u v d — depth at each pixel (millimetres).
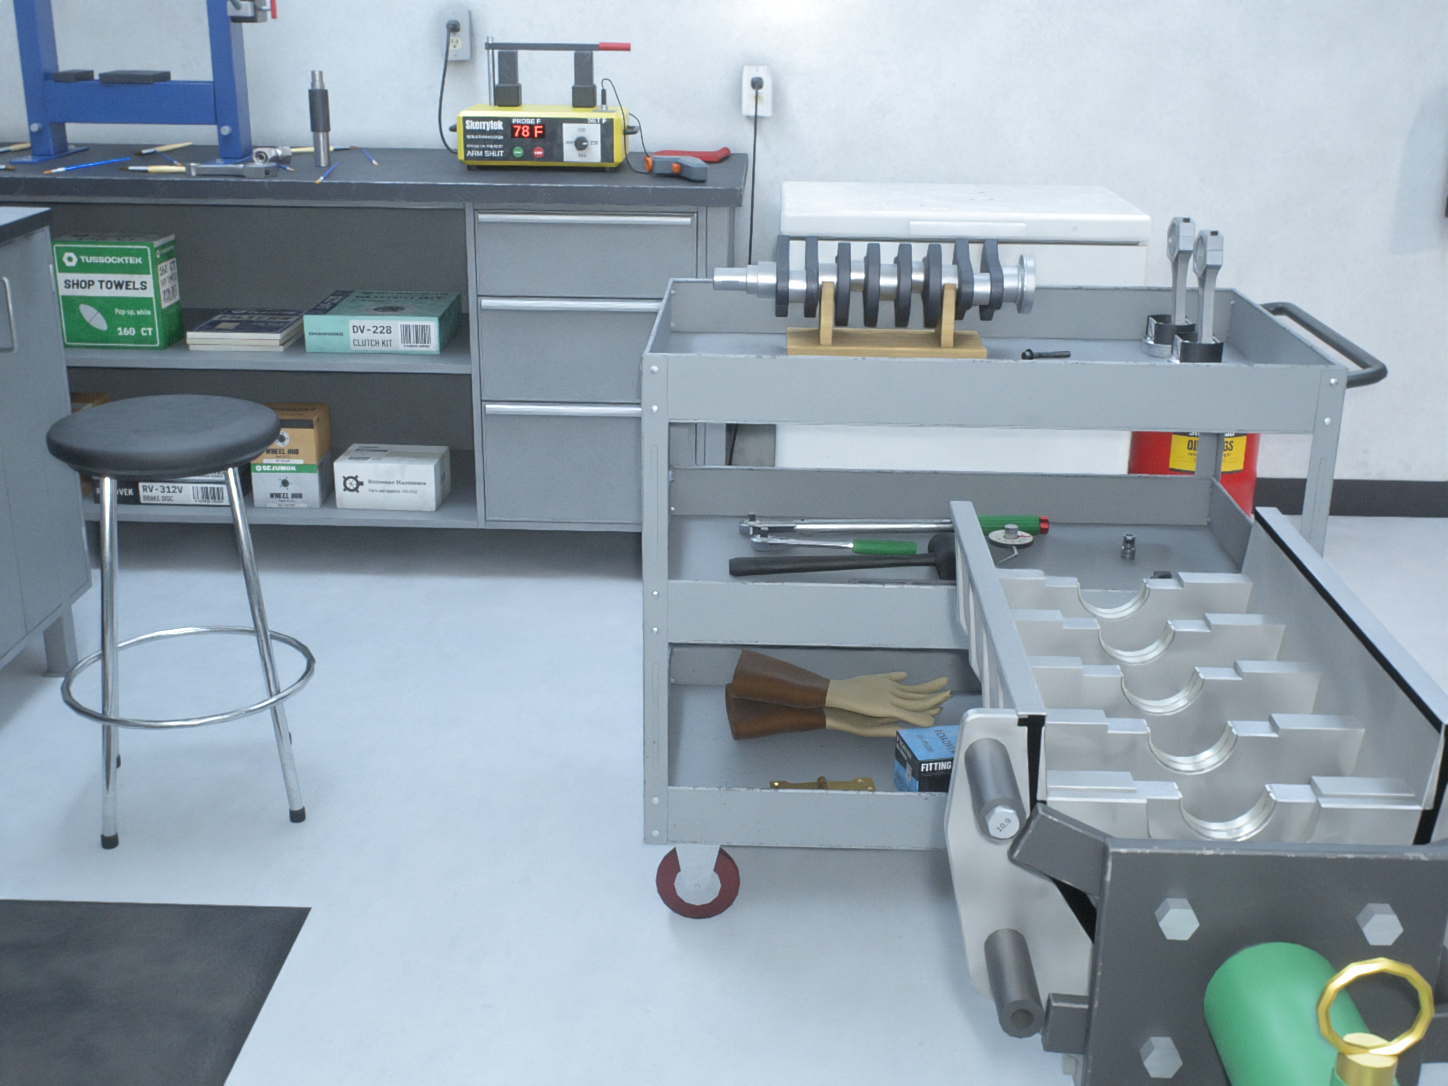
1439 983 985
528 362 3601
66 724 3051
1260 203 4056
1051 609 1360
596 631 3505
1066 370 2120
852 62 3975
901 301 2469
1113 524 2749
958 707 2798
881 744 2661
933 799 2325
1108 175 4045
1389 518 4294
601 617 3581
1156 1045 933
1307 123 3991
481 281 3546
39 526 3107
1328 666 1166
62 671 3256
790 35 3959
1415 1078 944
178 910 2440
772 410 2148
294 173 3559
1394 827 998
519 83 3733
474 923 2437
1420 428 4229
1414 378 4187
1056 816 913
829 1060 2142
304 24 3983
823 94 4002
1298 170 4028
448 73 4011
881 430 3634
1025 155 4035
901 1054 2156
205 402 2667
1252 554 1358
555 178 3531
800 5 3936
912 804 2329
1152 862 904
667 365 2130
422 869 2580
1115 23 3929
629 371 3601
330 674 3278
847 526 2671
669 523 2727
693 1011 2239
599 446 3659
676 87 4006
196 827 2696
